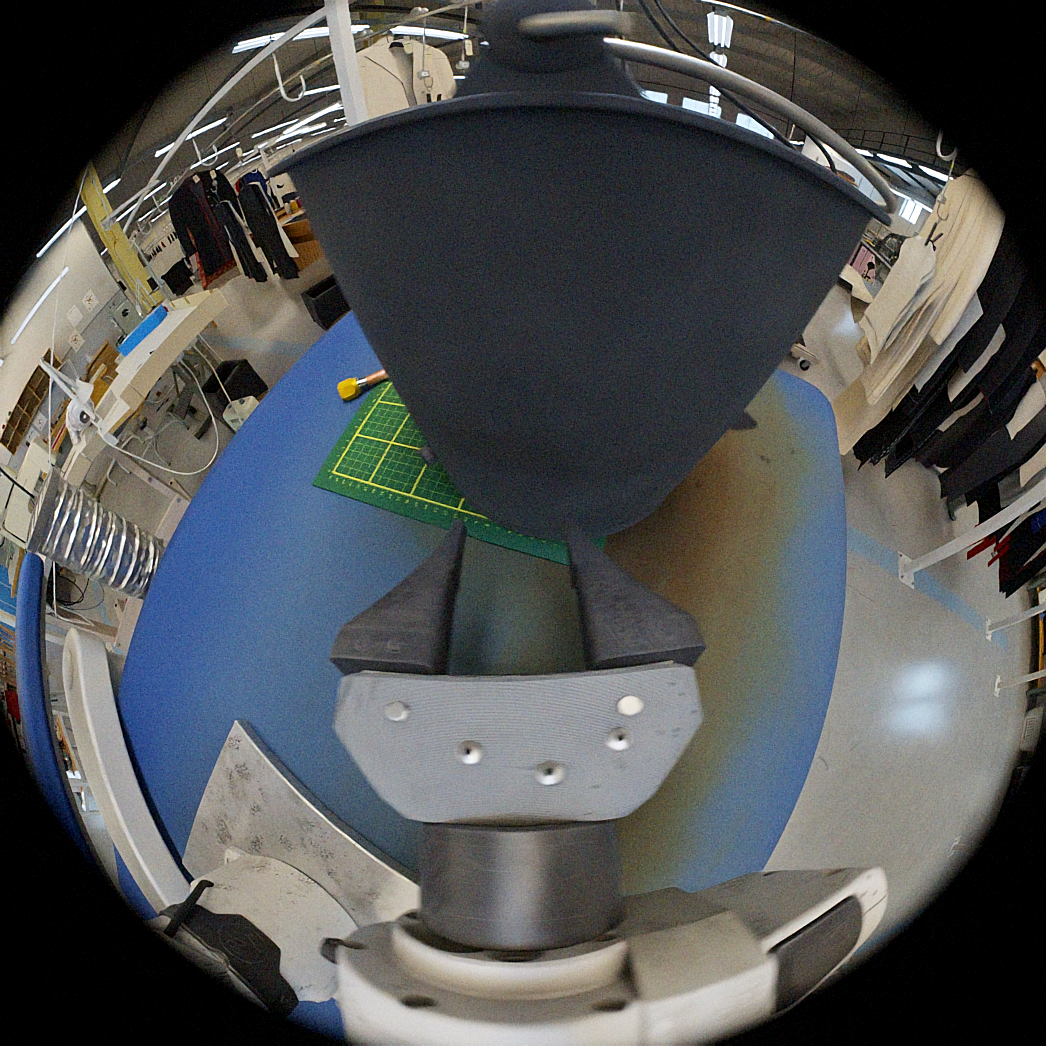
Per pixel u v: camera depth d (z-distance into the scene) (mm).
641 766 62
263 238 1357
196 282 3923
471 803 56
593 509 207
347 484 306
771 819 155
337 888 131
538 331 85
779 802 162
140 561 248
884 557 1117
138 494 1434
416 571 126
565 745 67
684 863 154
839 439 1072
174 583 258
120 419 522
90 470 1678
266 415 354
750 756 190
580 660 238
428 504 293
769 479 299
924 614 949
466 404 129
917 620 946
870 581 1076
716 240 52
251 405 1264
